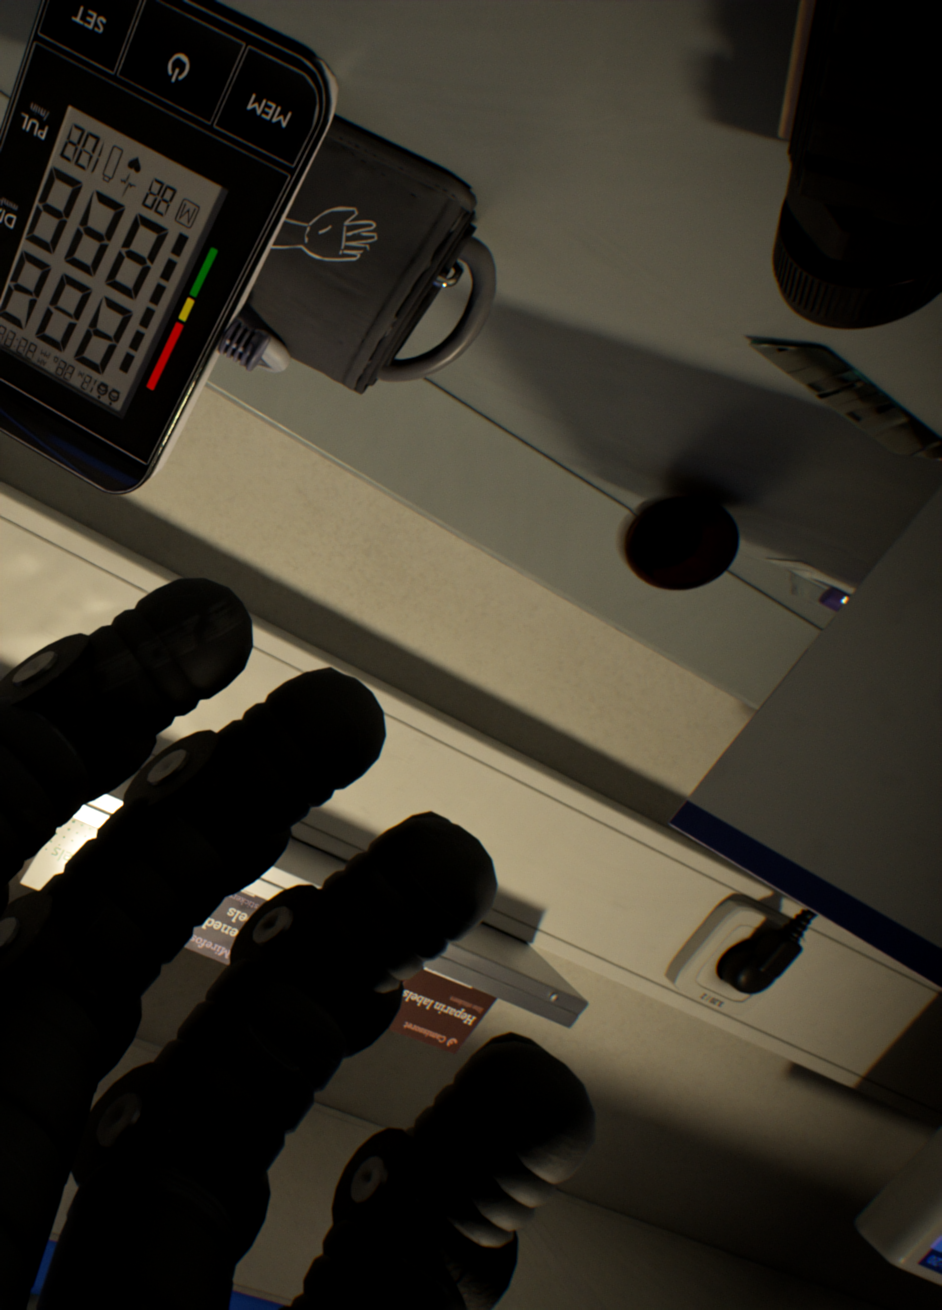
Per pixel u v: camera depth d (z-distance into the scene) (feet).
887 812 1.060
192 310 1.108
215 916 2.267
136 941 0.366
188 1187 0.334
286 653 2.164
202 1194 0.335
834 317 0.682
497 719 2.531
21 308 1.194
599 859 2.520
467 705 2.501
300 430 2.099
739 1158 3.269
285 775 0.384
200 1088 0.357
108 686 0.359
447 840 0.374
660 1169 3.223
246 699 2.186
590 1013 2.940
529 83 0.828
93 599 2.040
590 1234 3.026
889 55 0.456
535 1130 0.327
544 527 2.283
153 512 2.179
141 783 0.414
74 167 1.107
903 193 0.535
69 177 1.113
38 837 0.350
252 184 1.036
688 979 2.658
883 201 0.548
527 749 2.580
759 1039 2.840
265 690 2.187
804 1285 3.491
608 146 0.855
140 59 1.031
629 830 2.504
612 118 0.812
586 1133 0.330
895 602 1.082
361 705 0.384
